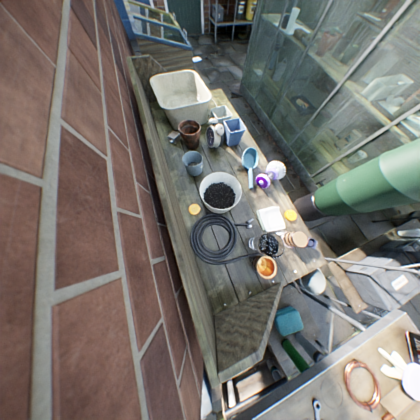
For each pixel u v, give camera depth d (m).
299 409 0.298
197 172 0.483
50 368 0.067
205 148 0.559
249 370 0.714
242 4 2.381
